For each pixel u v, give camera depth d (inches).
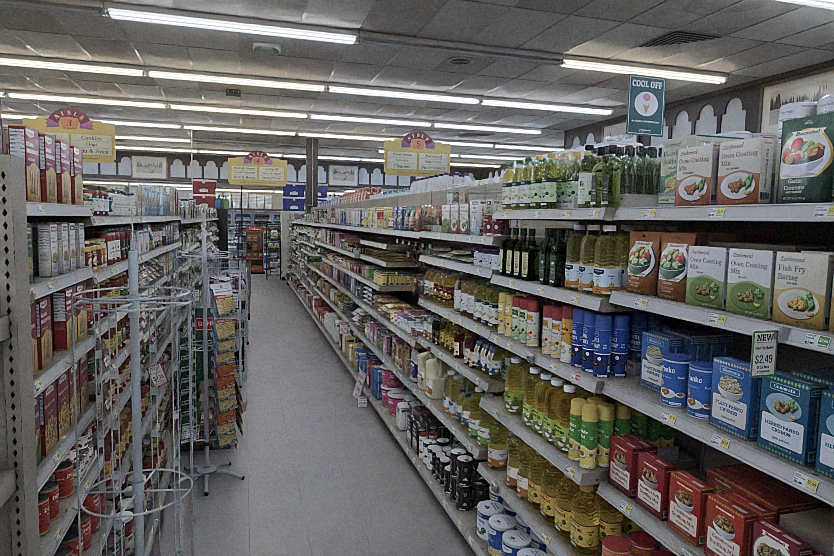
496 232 113.56
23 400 48.66
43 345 73.99
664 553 75.12
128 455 112.54
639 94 229.63
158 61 296.36
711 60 274.46
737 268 59.81
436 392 147.86
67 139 323.45
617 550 75.62
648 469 72.56
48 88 366.16
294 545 119.36
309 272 438.23
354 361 239.69
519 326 103.64
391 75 315.03
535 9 213.47
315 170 572.26
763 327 55.71
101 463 96.45
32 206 68.20
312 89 334.15
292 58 285.67
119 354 116.89
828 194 51.43
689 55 266.96
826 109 74.46
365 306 225.73
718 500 61.82
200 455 163.23
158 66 306.46
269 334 333.71
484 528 111.45
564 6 209.83
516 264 104.42
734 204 60.08
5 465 48.33
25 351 49.18
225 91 364.18
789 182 54.00
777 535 55.05
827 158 51.25
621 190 79.87
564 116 426.05
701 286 64.42
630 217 74.40
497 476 109.25
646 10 212.22
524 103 369.69
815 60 270.82
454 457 126.05
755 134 86.32
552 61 267.63
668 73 286.25
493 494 119.70
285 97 378.92
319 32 236.76
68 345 84.89
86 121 325.41
